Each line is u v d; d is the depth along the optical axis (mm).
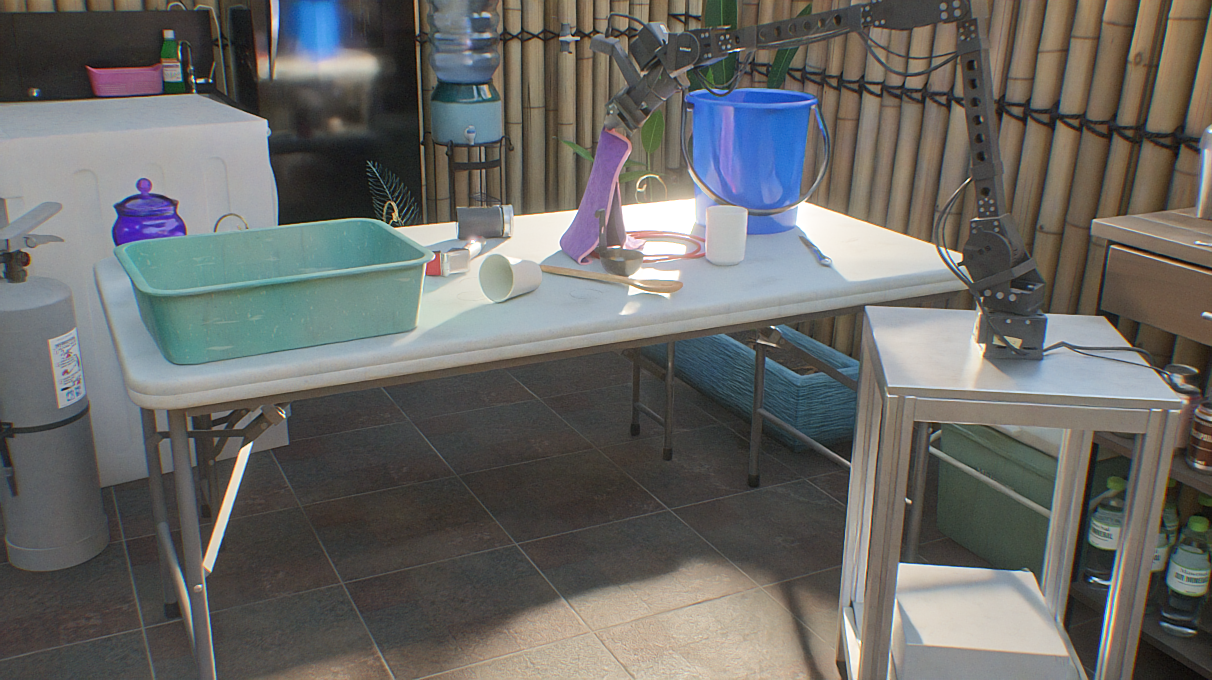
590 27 5005
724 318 1949
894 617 2001
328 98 3969
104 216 2742
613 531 2729
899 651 1926
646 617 2383
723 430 3300
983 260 1765
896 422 1685
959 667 1865
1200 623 2129
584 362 3820
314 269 1952
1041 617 1939
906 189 3237
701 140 2379
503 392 3559
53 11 4104
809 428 3152
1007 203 2913
